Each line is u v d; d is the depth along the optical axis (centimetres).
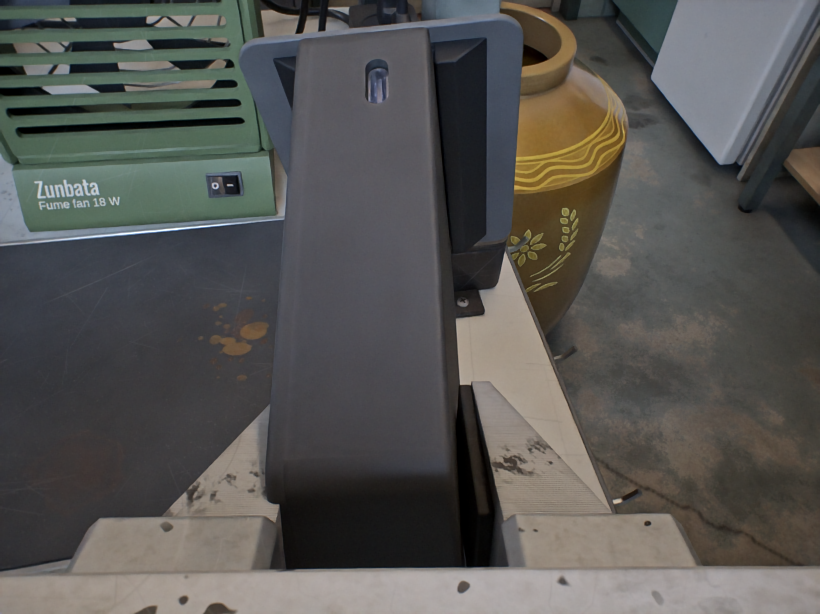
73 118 36.4
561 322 148.5
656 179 184.6
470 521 8.7
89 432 30.6
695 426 132.2
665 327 148.9
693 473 125.3
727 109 176.8
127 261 37.8
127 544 6.4
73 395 31.8
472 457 8.8
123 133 37.6
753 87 166.2
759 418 134.2
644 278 158.8
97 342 34.0
